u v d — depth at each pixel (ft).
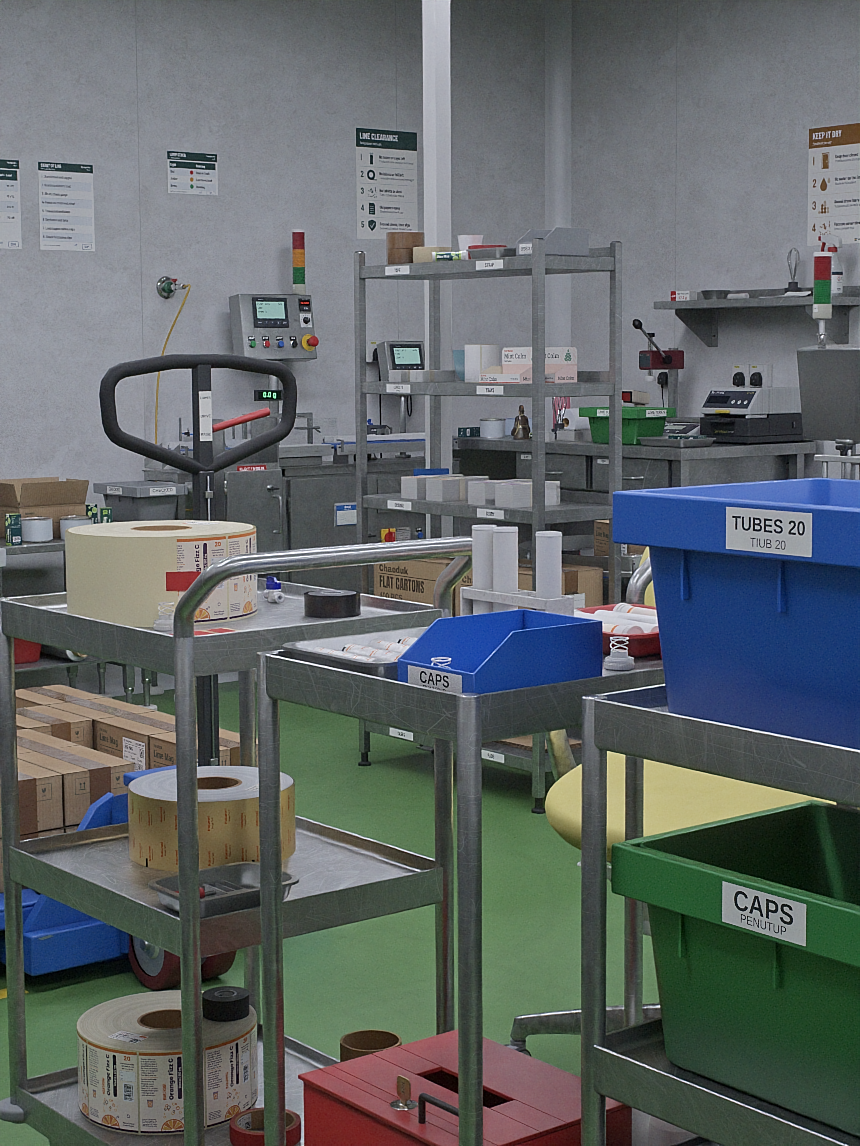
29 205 21.791
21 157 21.683
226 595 8.472
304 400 24.331
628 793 8.405
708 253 24.598
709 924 6.037
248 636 7.757
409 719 6.482
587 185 26.225
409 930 13.500
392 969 12.649
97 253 22.368
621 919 13.729
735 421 22.710
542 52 26.292
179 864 7.679
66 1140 8.657
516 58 26.017
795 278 23.520
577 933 13.406
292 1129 8.466
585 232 16.842
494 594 7.460
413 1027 11.560
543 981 12.389
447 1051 7.540
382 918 13.790
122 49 22.354
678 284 25.044
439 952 8.539
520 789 17.823
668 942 6.198
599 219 26.093
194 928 7.696
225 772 9.245
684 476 22.025
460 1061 6.381
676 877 6.045
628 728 6.065
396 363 24.558
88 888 8.318
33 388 22.005
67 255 22.133
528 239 16.884
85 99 22.114
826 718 5.659
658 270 25.305
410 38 24.895
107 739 14.700
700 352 24.831
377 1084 7.204
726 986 6.023
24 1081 9.037
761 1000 5.913
